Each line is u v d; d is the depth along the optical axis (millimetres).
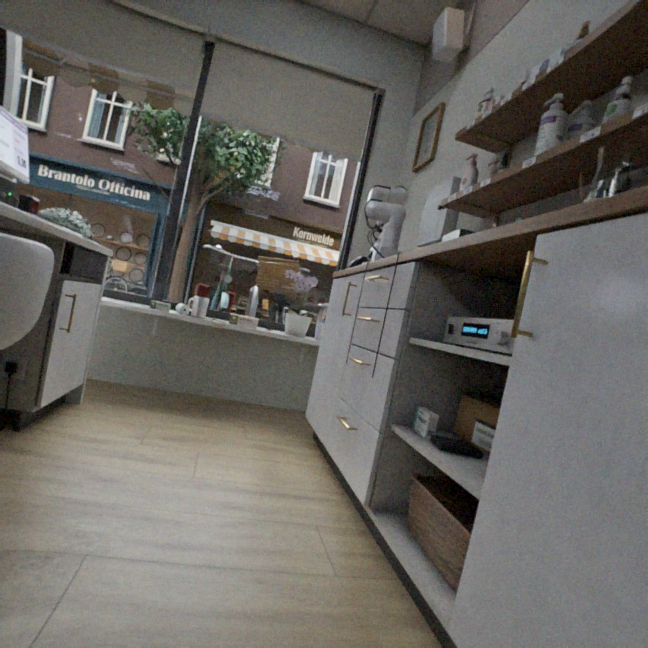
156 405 2236
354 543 1229
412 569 969
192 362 2633
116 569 897
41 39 2335
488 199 1507
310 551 1139
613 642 497
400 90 2794
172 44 2470
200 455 1664
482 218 1744
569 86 1208
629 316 541
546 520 605
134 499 1217
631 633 482
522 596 617
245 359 2699
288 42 2625
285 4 2606
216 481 1457
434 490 1215
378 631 873
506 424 733
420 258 1207
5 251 947
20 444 1404
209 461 1622
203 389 2651
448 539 956
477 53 2056
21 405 1501
